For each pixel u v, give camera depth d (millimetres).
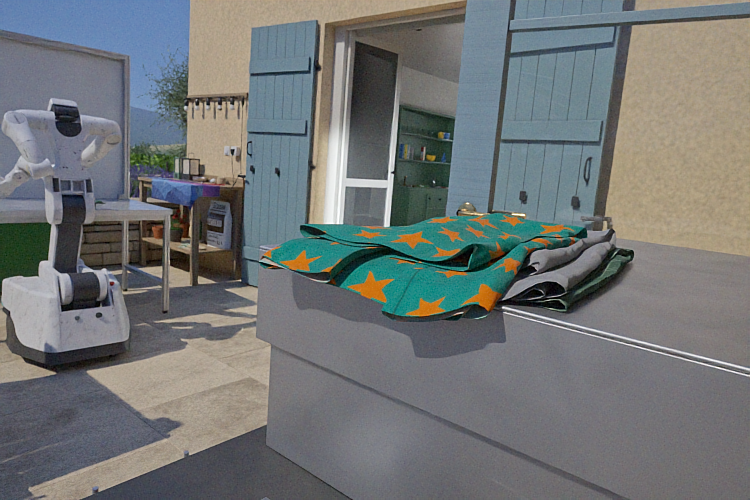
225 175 4873
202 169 5116
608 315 379
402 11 3479
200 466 547
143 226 4991
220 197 4950
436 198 7462
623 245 830
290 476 542
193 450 2000
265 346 3161
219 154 4913
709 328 365
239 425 2212
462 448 424
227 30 4704
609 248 563
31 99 3509
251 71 4322
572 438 355
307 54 3987
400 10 3463
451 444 431
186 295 4145
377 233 542
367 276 449
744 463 293
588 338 344
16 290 2687
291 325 539
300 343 531
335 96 4048
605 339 337
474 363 401
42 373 2559
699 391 305
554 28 1129
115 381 2534
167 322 3460
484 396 397
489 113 1205
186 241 4837
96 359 2776
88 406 2272
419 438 452
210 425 2193
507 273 403
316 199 4136
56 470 1813
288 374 561
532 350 370
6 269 3761
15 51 3404
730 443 296
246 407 2375
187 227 5145
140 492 498
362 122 4185
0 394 2318
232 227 4857
